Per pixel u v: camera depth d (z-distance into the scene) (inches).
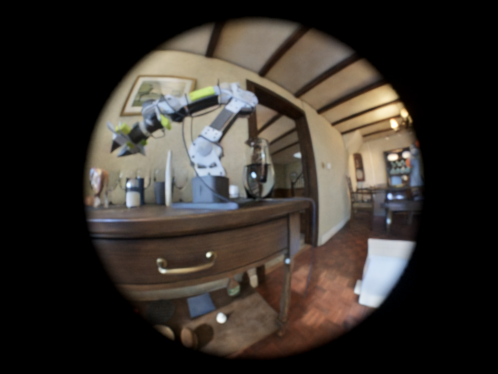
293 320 14.56
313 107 57.92
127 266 3.68
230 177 27.89
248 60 28.56
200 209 8.04
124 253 3.78
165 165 19.72
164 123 9.30
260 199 11.90
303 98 51.10
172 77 17.67
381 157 77.62
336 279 24.21
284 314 11.41
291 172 214.32
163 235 5.64
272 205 9.24
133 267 3.94
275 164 216.79
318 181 51.06
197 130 23.67
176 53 17.14
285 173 229.08
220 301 17.33
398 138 54.41
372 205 48.26
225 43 19.57
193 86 21.29
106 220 2.89
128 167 14.84
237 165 29.09
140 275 4.09
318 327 10.82
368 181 95.33
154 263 4.93
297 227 12.04
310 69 30.34
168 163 11.69
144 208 7.97
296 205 10.80
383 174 77.60
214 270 7.19
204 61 23.29
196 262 6.58
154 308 9.99
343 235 54.49
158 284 4.71
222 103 11.99
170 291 16.43
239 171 29.31
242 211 7.69
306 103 55.16
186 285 5.82
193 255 6.55
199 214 6.24
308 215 54.84
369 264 13.74
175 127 20.70
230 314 13.96
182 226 5.54
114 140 6.13
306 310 16.61
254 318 13.11
